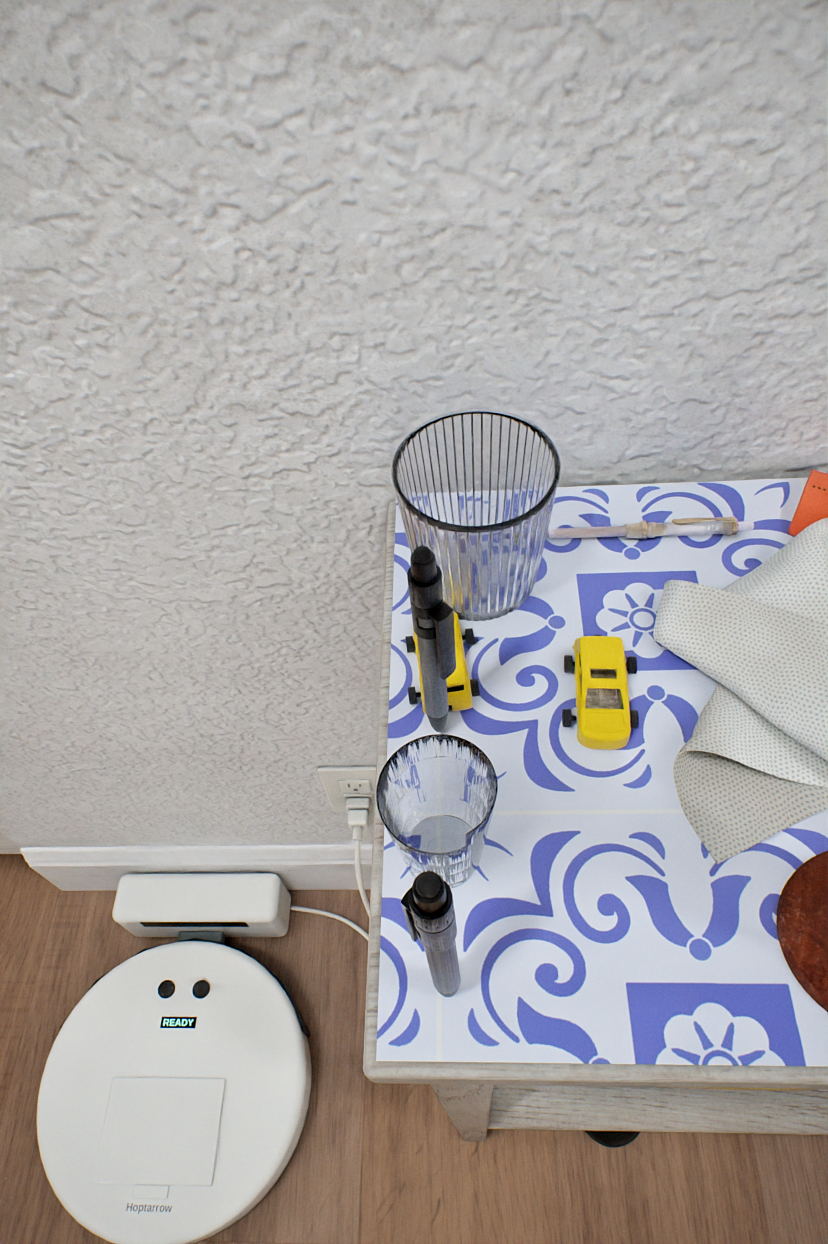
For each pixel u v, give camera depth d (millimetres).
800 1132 822
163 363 465
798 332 441
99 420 500
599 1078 339
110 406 491
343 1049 1076
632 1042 343
